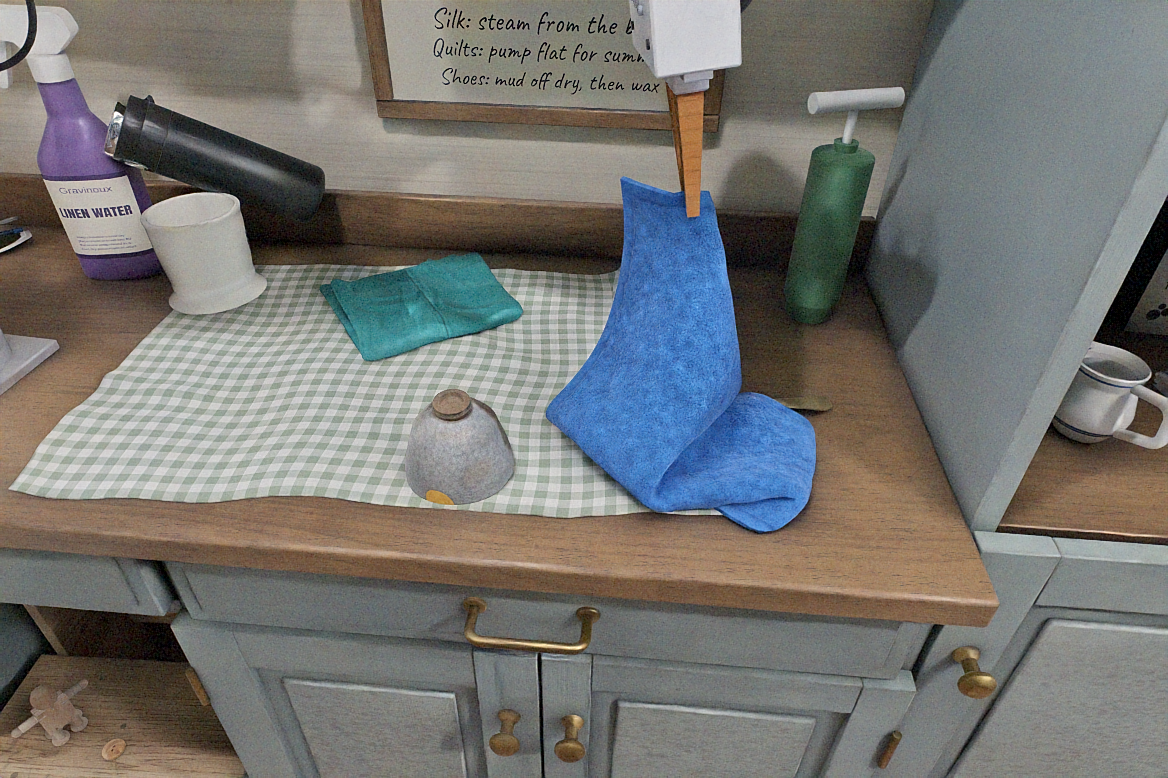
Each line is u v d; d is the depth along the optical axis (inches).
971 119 26.19
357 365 30.49
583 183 37.08
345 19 33.45
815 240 31.01
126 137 30.76
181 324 32.60
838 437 27.50
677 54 17.05
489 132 35.95
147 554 23.88
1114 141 18.16
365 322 31.75
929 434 28.02
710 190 36.73
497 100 34.63
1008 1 24.03
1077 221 19.47
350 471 25.67
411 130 36.22
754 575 22.51
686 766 32.07
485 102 34.74
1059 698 28.16
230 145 32.88
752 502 24.43
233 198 33.03
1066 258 19.86
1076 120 19.81
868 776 30.95
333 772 35.28
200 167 32.39
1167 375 29.36
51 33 29.79
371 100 35.52
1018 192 22.60
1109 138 18.36
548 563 22.75
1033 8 22.43
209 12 33.77
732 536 23.70
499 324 32.60
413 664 28.90
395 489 24.99
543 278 36.19
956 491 25.45
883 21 31.64
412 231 38.03
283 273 36.26
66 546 24.00
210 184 33.10
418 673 29.25
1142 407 29.17
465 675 29.05
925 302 29.23
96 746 43.13
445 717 31.36
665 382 23.00
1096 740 29.61
